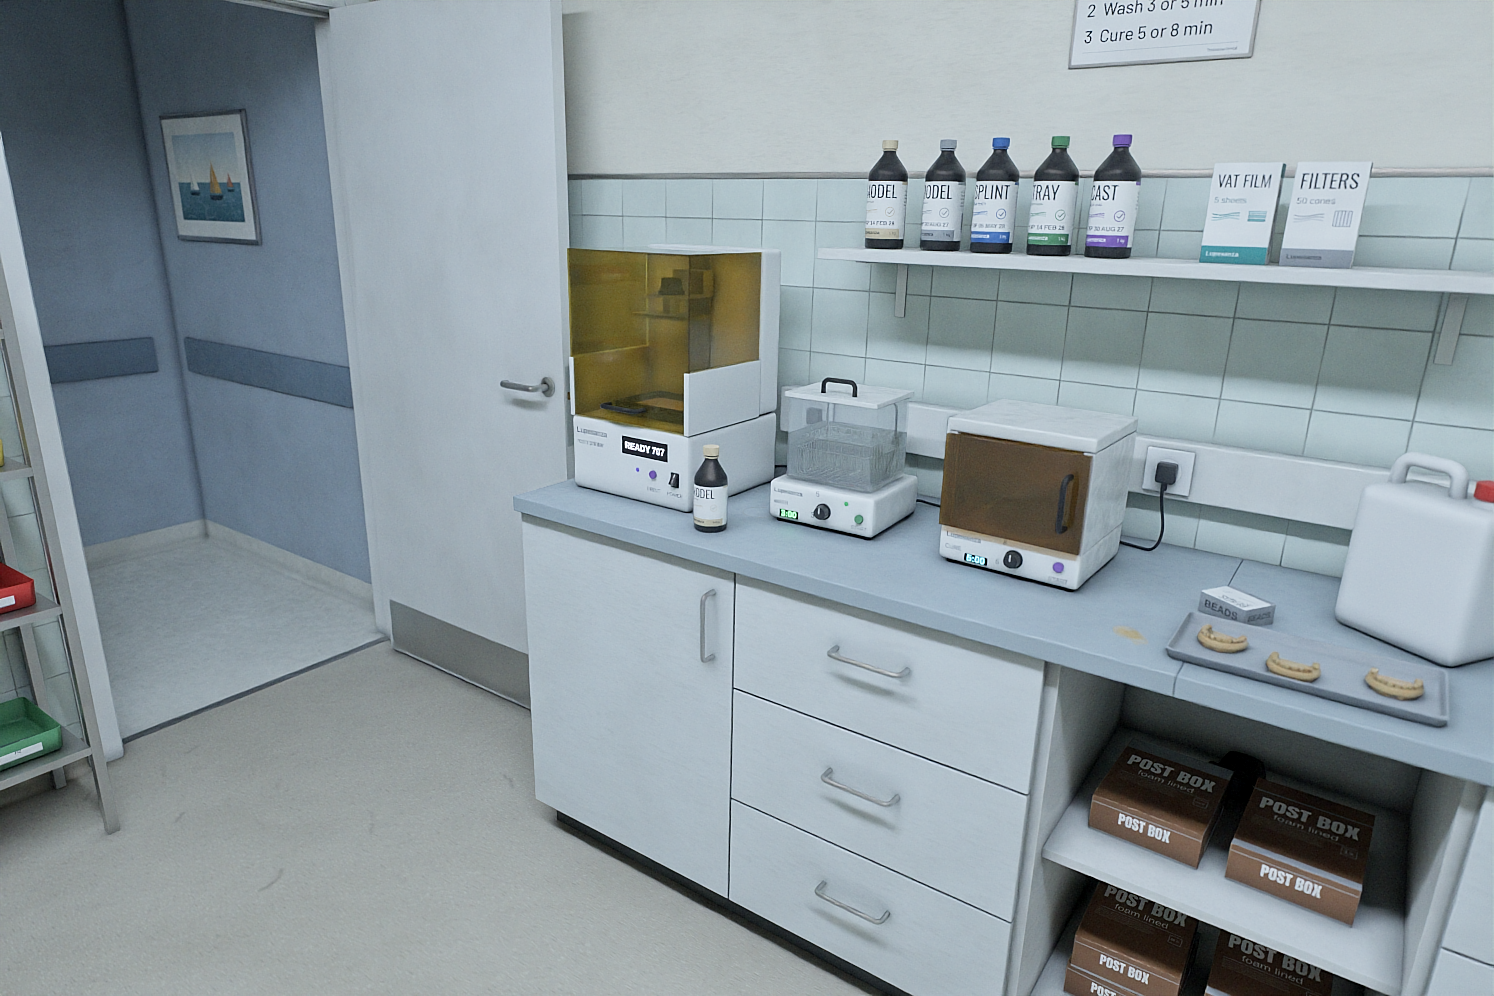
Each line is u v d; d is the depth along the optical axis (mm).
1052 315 1898
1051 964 1836
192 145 3643
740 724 1874
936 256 1767
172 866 2228
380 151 2738
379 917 2082
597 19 2392
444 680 3128
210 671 3155
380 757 2685
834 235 2141
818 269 2185
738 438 2089
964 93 1901
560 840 2349
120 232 3864
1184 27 1649
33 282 3654
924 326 2064
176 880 2182
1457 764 1155
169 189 3850
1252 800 1635
